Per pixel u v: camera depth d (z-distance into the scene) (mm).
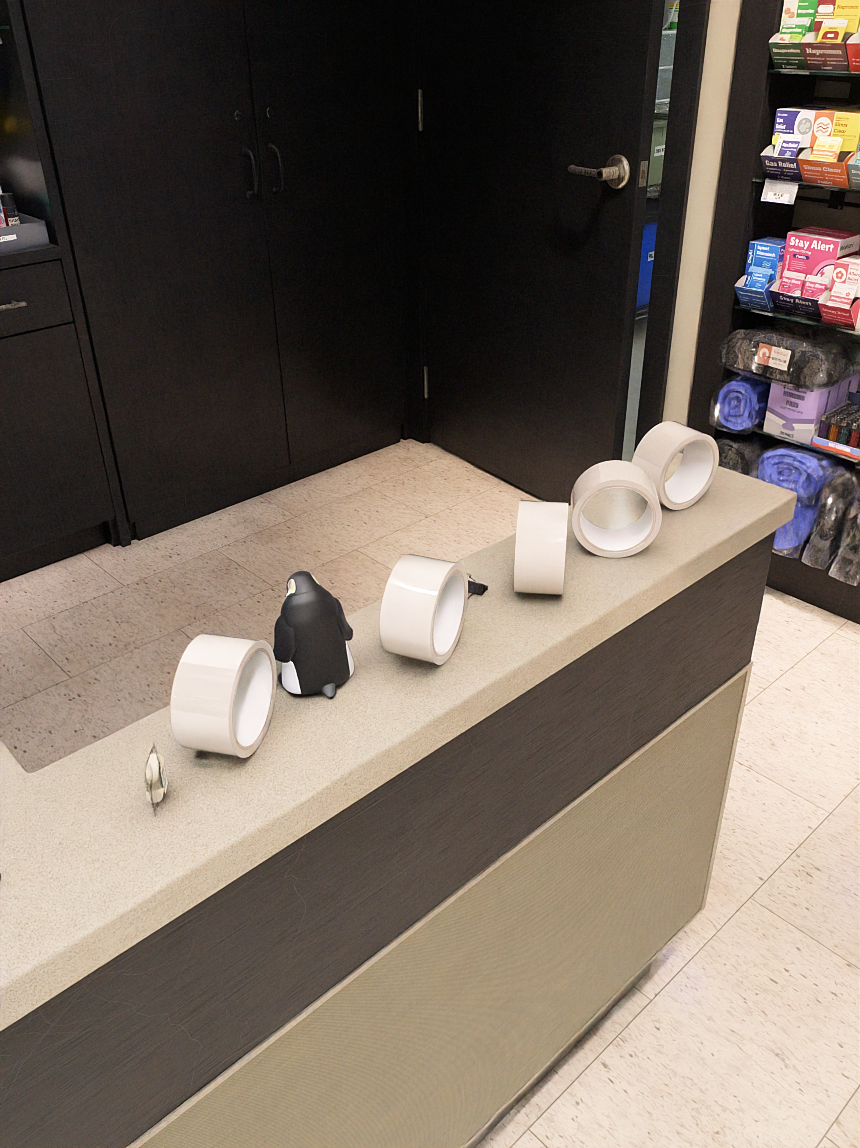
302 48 2720
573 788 1065
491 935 1061
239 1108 846
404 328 3388
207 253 2755
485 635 912
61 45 2290
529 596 970
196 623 2562
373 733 793
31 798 735
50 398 2597
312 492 3234
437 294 3232
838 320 2245
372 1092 1006
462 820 925
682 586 1038
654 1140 1384
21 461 2607
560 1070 1477
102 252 2544
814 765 2049
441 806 890
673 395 2685
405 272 3295
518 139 2693
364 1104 1004
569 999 1295
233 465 3096
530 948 1146
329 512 3105
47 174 2377
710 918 1715
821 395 2357
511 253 2869
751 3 2124
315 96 2805
